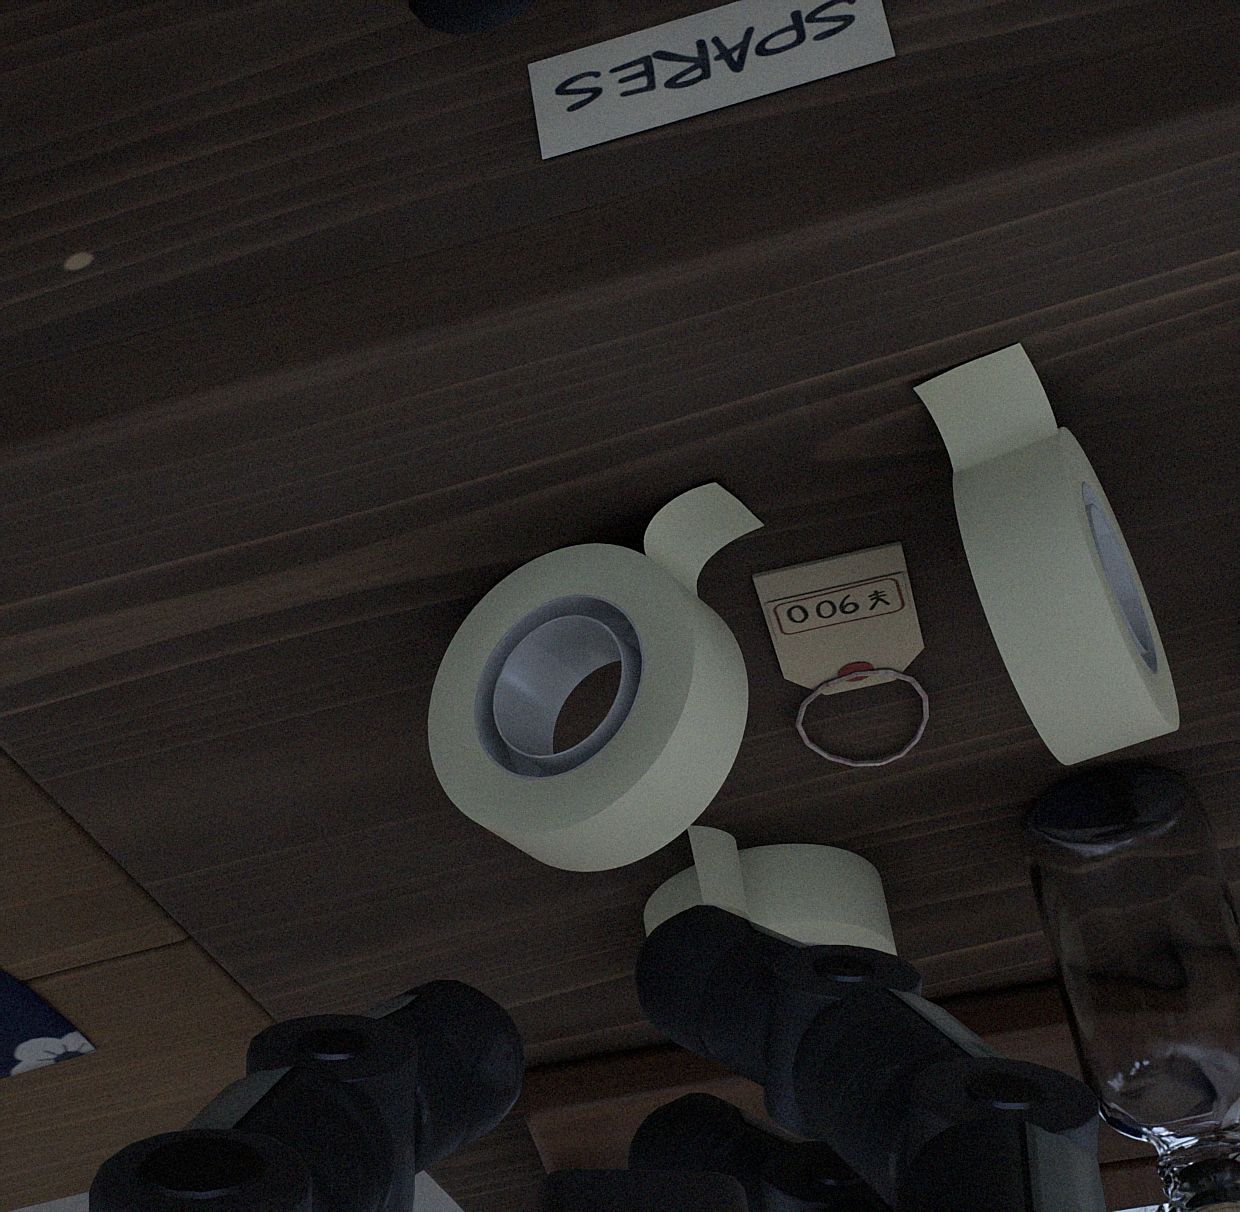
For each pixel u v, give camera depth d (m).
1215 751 0.551
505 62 0.440
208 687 0.481
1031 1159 0.228
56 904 0.671
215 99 0.454
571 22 0.440
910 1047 0.254
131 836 0.524
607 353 0.412
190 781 0.509
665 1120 0.294
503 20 0.445
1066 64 0.406
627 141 0.423
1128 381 0.436
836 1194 0.274
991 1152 0.228
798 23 0.425
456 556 0.455
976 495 0.425
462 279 0.409
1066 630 0.412
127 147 0.454
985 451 0.435
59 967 0.701
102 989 0.716
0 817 0.630
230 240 0.436
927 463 0.449
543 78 0.435
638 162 0.420
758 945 0.282
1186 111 0.387
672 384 0.421
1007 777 0.550
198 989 0.723
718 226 0.400
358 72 0.448
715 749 0.435
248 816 0.523
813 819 0.555
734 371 0.420
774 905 0.554
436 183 0.430
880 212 0.394
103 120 0.459
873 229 0.395
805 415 0.433
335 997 0.599
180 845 0.530
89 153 0.456
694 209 0.404
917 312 0.413
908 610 0.486
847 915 0.557
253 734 0.497
